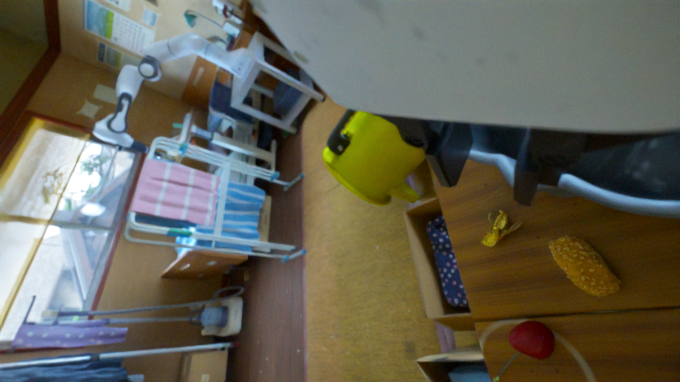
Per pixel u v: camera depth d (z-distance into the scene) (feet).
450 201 0.897
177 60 8.788
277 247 5.650
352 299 4.218
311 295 5.054
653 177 0.534
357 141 3.071
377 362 3.581
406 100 0.253
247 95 8.489
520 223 0.697
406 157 2.986
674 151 0.530
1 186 6.303
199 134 6.379
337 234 4.909
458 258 0.829
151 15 7.521
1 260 5.866
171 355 6.988
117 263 7.051
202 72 9.022
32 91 7.334
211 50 5.691
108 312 5.982
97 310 6.452
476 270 0.780
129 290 6.982
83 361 5.685
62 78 7.987
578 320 0.590
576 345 0.583
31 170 6.751
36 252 6.249
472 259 0.796
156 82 9.477
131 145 5.718
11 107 6.915
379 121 2.895
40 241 6.360
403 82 0.225
